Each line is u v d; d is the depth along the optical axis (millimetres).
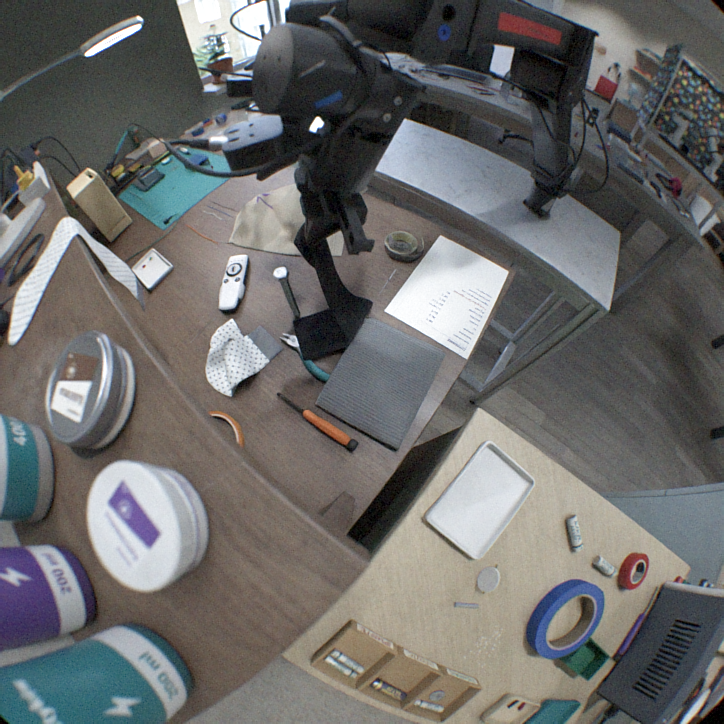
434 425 1110
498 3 83
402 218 527
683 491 315
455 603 231
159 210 598
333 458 363
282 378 409
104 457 109
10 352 140
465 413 1121
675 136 928
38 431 105
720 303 1310
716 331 1196
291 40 87
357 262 485
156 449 112
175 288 487
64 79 357
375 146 180
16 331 146
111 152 775
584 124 244
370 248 212
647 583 188
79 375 102
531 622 203
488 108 907
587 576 220
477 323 430
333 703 163
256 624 81
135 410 119
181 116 931
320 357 419
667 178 728
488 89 976
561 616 203
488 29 106
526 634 201
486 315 435
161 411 119
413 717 161
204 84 957
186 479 106
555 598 203
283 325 442
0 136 275
